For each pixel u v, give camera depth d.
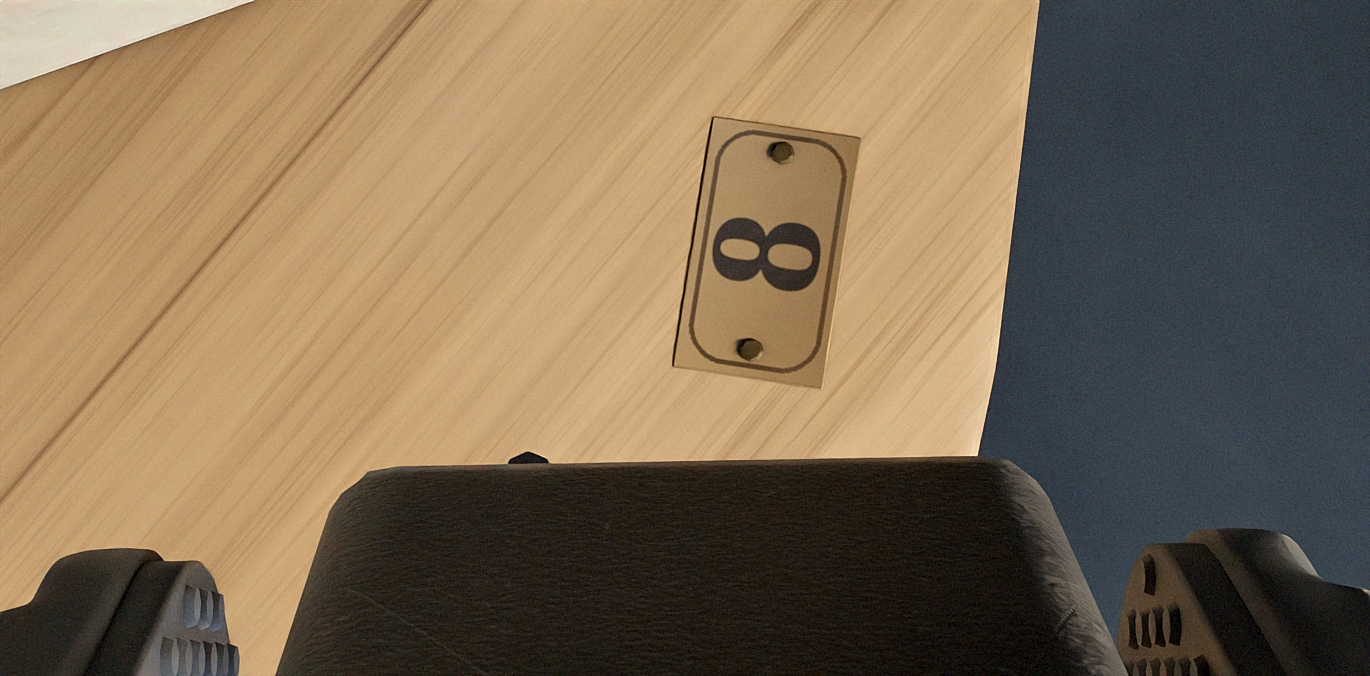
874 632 0.086
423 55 0.315
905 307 0.307
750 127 0.311
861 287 0.308
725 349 0.308
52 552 0.310
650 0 0.314
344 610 0.089
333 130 0.314
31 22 0.315
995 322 0.308
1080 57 1.069
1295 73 1.062
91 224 0.315
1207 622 0.154
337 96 0.315
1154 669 0.168
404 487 0.100
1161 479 1.045
